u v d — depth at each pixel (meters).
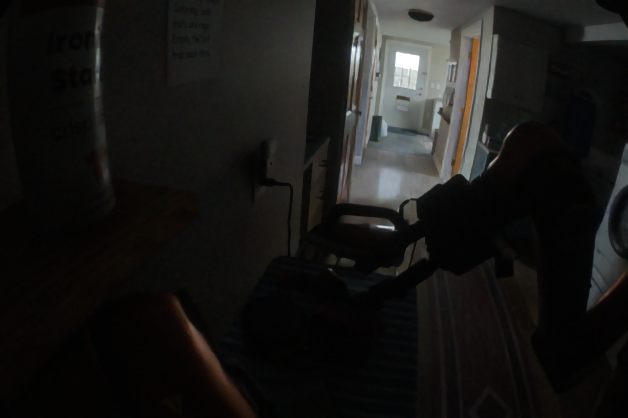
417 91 6.862
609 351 1.245
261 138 0.708
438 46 6.269
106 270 0.129
